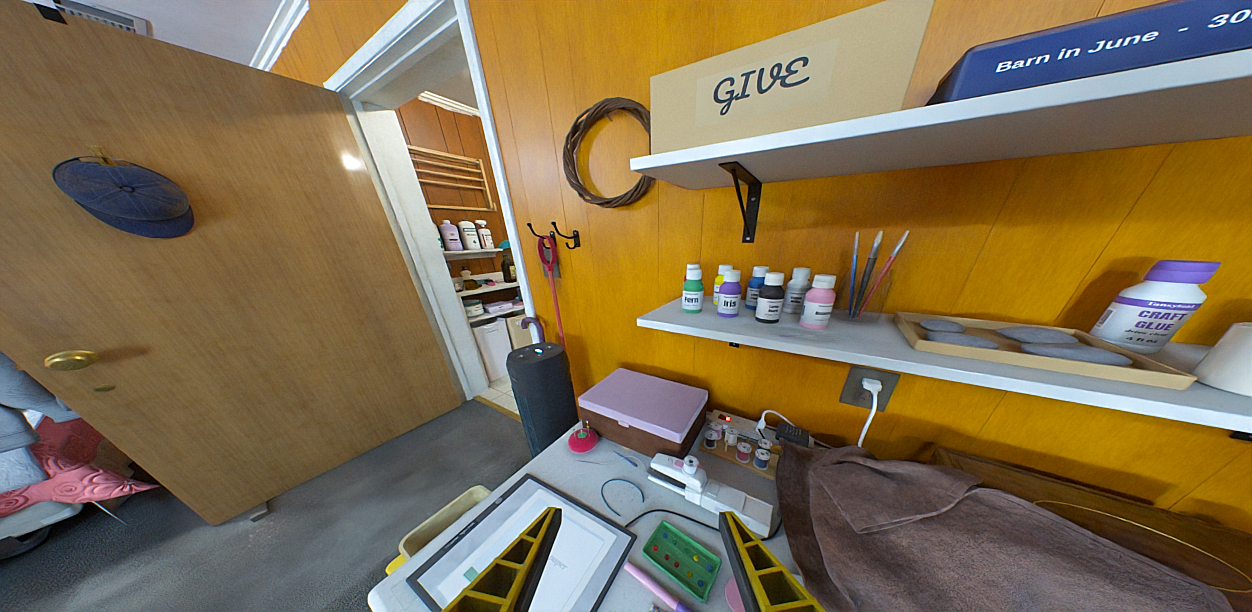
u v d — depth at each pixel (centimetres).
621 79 52.8
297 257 104.5
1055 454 42.1
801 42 25.4
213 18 103.3
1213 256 29.6
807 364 55.7
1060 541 29.3
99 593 82.7
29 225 68.0
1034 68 19.9
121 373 81.0
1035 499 34.2
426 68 92.2
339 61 97.5
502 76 65.9
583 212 69.3
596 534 42.1
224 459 99.5
